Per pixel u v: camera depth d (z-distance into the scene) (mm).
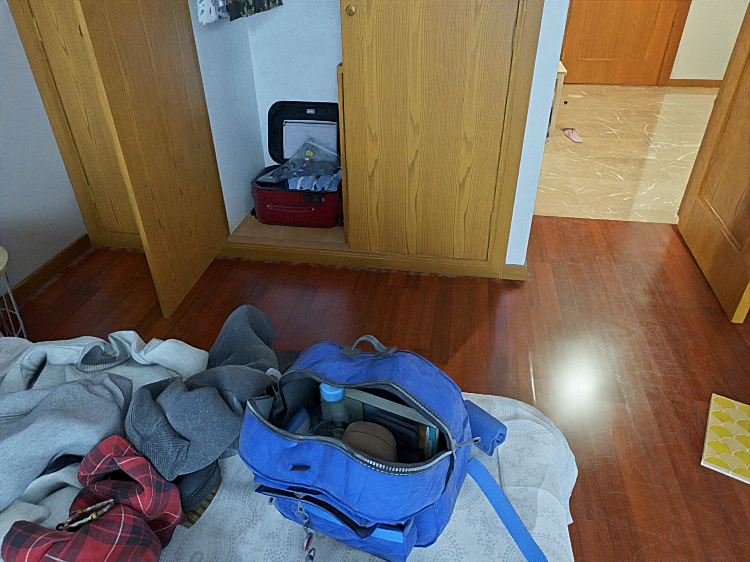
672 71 5008
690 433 1551
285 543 751
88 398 801
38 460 693
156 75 1733
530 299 2129
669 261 2365
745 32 2134
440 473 634
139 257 2442
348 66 1905
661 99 4680
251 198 2676
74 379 877
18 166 2095
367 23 1817
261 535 761
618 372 1769
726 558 1241
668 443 1521
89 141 2251
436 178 2079
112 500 665
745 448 1482
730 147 2164
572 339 1915
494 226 2140
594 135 3863
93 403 794
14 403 786
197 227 2096
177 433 697
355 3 1790
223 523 778
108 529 627
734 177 2099
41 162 2208
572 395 1682
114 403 805
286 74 2547
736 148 2111
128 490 681
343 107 2054
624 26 4884
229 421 707
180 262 1975
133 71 1606
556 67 1792
